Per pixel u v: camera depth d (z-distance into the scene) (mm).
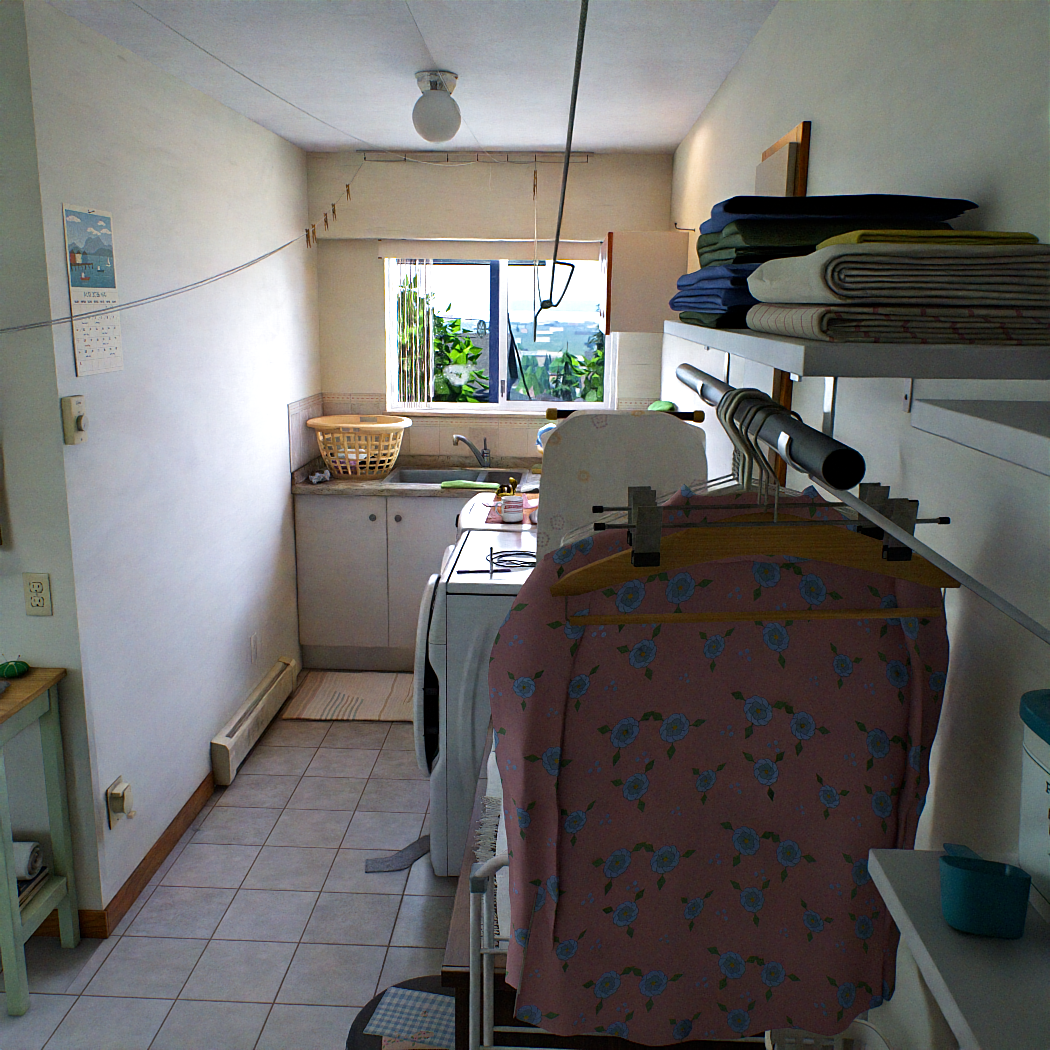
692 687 1128
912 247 757
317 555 4764
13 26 2337
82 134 2616
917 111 1374
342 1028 2508
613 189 4780
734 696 1140
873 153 1572
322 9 2450
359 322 5116
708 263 1436
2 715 2375
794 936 1219
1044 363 706
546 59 2924
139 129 2959
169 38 2744
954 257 758
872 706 1164
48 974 2693
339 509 4710
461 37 2693
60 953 2779
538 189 4795
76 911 2806
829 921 1204
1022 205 1047
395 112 3779
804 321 801
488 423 5191
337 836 3405
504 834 1958
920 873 683
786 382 2096
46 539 2605
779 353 792
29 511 2591
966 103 1203
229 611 3853
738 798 1168
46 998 2601
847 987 1222
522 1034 1602
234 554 3896
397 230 4865
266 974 2704
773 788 1166
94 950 2794
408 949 2816
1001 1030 536
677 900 1179
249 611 4098
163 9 2468
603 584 1006
